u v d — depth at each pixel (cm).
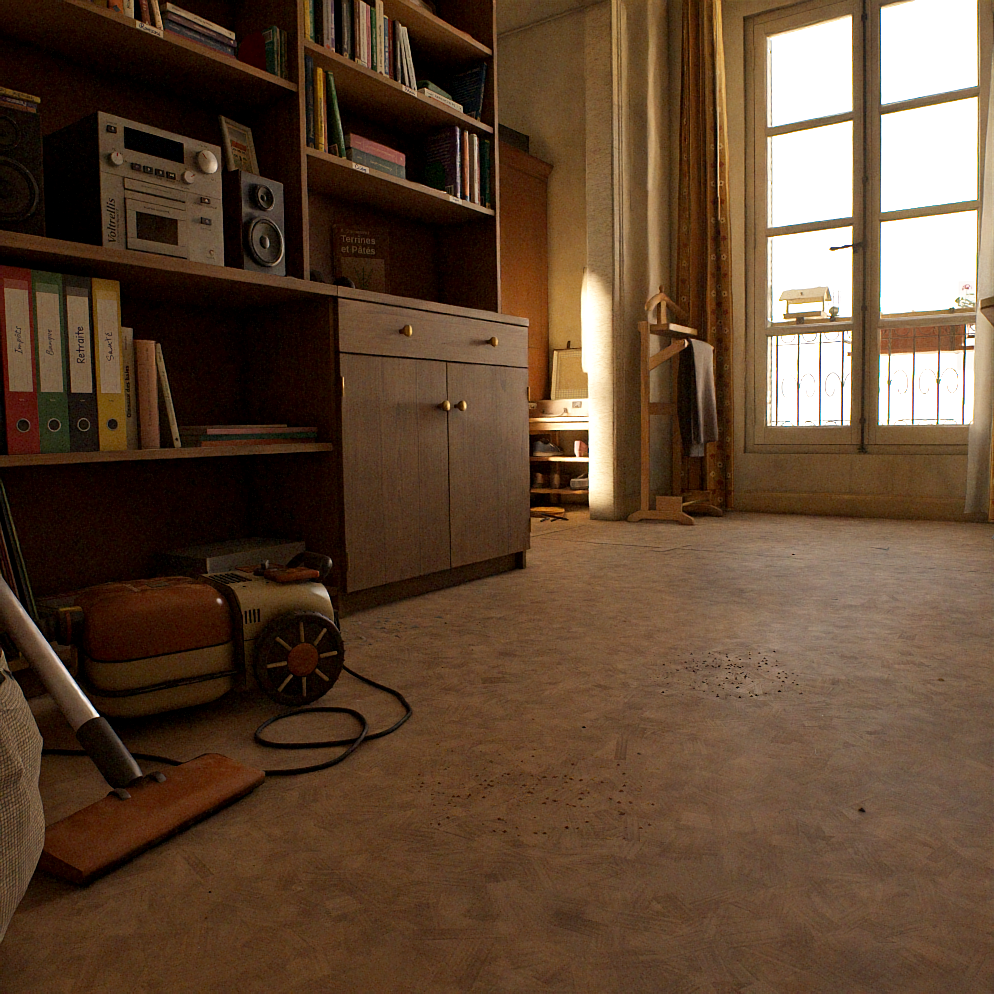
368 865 86.5
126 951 71.8
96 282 148.9
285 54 192.5
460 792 103.8
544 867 85.6
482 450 241.6
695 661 159.3
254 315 208.7
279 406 205.8
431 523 223.7
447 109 239.6
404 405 213.0
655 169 417.1
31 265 147.3
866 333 383.8
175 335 196.4
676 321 410.5
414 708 135.4
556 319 479.3
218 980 68.0
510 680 149.6
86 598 130.3
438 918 76.8
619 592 225.9
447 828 94.4
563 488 443.1
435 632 185.4
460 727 126.5
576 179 464.3
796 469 406.7
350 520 198.6
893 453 382.8
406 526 215.4
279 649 133.4
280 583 139.8
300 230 196.6
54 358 143.1
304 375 199.6
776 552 289.3
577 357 467.3
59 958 70.6
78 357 146.9
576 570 261.0
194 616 127.7
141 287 173.8
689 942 72.4
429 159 251.3
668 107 428.0
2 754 60.9
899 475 379.3
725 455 405.1
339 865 86.5
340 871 85.3
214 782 100.0
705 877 83.0
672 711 131.8
